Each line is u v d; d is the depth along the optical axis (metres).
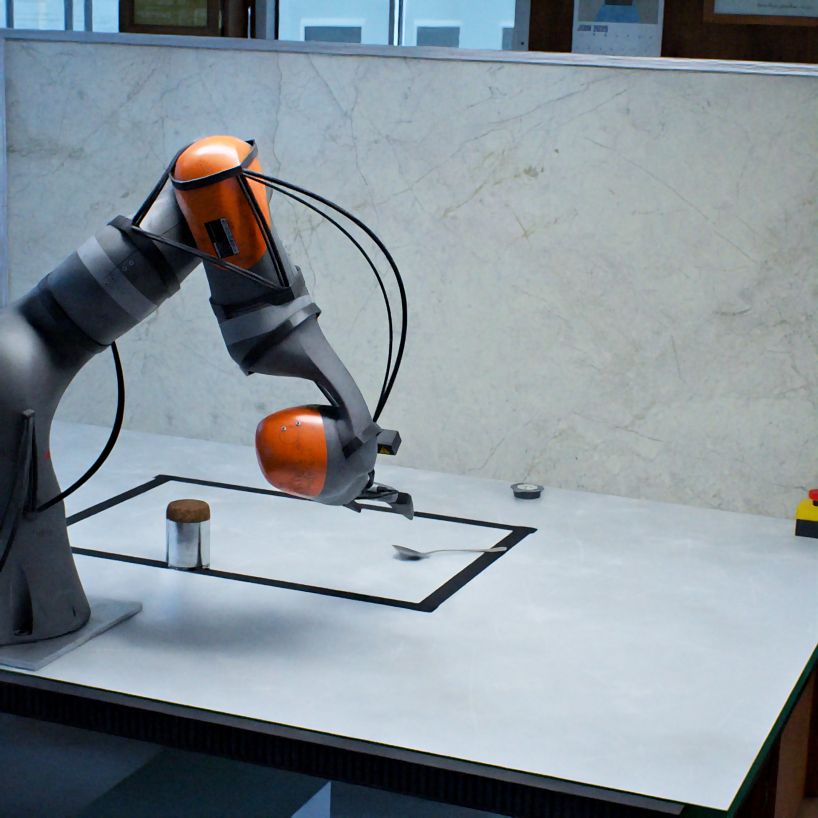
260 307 2.487
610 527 3.263
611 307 3.406
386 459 3.644
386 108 3.498
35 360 2.498
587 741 2.303
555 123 3.378
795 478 3.337
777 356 3.306
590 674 2.536
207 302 3.729
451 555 3.063
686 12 4.062
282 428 2.495
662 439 3.418
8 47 3.789
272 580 2.896
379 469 3.611
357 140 3.534
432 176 3.490
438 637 2.663
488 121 3.426
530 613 2.783
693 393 3.378
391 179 3.523
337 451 2.501
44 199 3.828
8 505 2.429
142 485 3.428
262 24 4.440
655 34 4.092
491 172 3.443
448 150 3.467
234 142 2.471
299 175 3.595
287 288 2.484
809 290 3.260
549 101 3.374
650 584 2.946
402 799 3.496
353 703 2.400
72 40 3.707
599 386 3.445
